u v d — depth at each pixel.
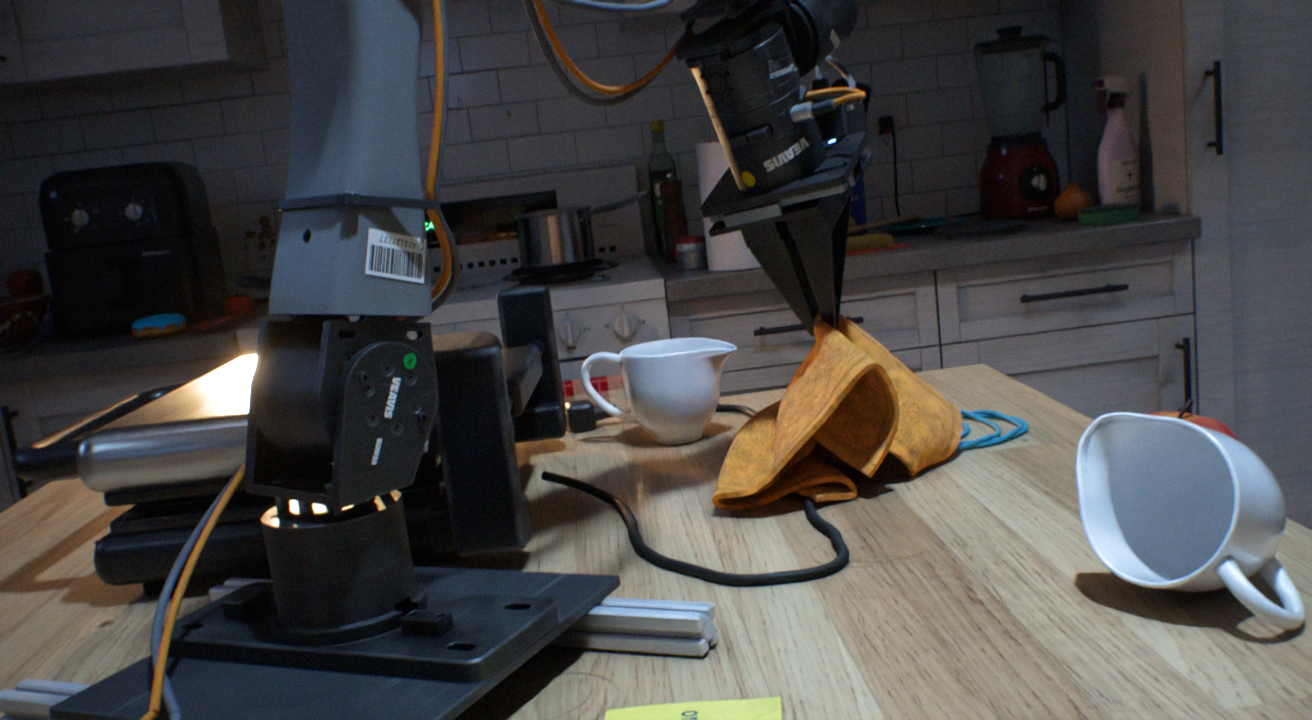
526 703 0.575
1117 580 0.639
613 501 0.870
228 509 0.780
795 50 0.823
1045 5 2.849
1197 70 2.314
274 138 2.774
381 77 0.565
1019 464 0.864
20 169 2.745
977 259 2.307
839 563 0.697
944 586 0.658
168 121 2.751
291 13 0.582
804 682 0.563
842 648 0.595
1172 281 2.391
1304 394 2.456
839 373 0.806
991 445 0.919
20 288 2.528
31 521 1.025
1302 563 0.634
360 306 0.562
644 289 2.273
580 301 2.268
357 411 0.557
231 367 0.980
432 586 0.665
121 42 2.409
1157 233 2.323
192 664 0.593
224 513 0.779
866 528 0.766
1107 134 2.474
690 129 2.840
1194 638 0.562
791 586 0.683
